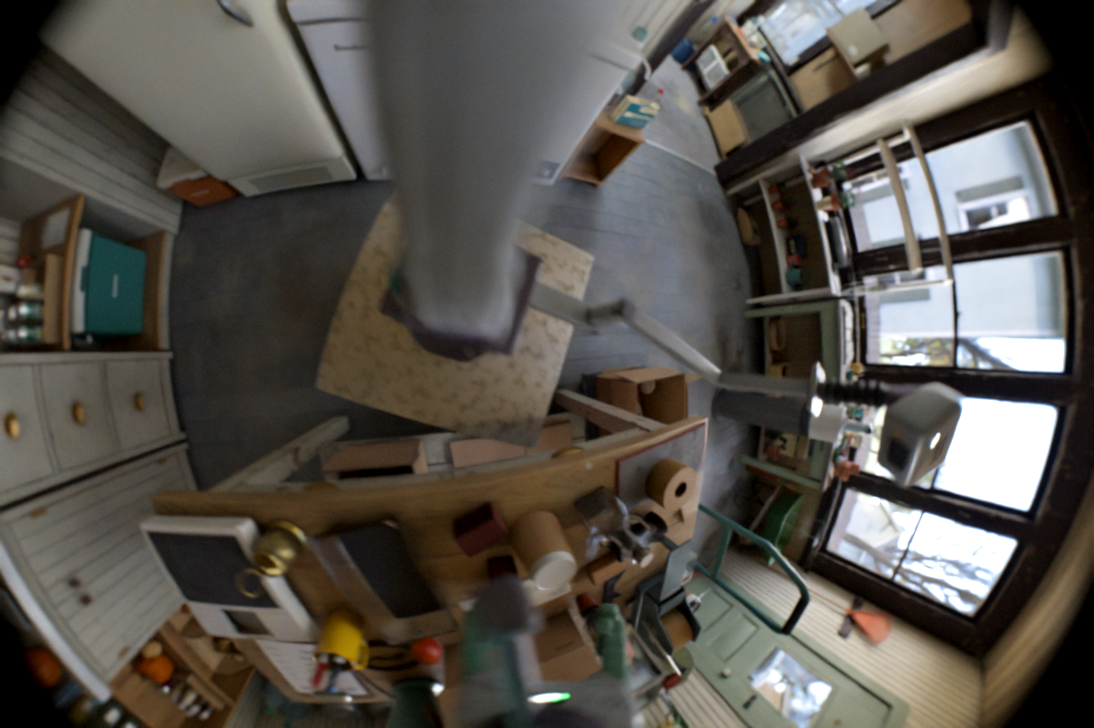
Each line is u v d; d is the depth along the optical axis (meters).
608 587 0.460
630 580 0.497
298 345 0.900
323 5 0.191
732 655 0.982
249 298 0.795
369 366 0.464
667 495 0.426
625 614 0.508
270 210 0.795
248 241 0.768
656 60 0.763
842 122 0.721
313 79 0.395
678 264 1.604
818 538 1.301
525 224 0.071
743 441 2.013
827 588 1.110
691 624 0.409
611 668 0.085
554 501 0.414
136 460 0.364
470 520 0.346
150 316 0.514
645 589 0.486
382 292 0.467
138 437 0.393
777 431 1.718
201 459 0.683
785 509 1.549
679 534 0.545
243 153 0.469
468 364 0.532
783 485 1.801
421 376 0.501
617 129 0.865
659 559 0.527
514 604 0.071
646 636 0.443
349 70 0.391
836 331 1.159
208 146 0.359
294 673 0.216
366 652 0.256
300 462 0.579
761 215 1.912
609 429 0.819
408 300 0.148
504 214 0.063
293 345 0.891
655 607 0.429
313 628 0.237
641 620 0.473
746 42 1.038
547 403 0.594
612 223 1.411
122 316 0.382
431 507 0.345
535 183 0.053
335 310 0.957
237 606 0.175
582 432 1.130
